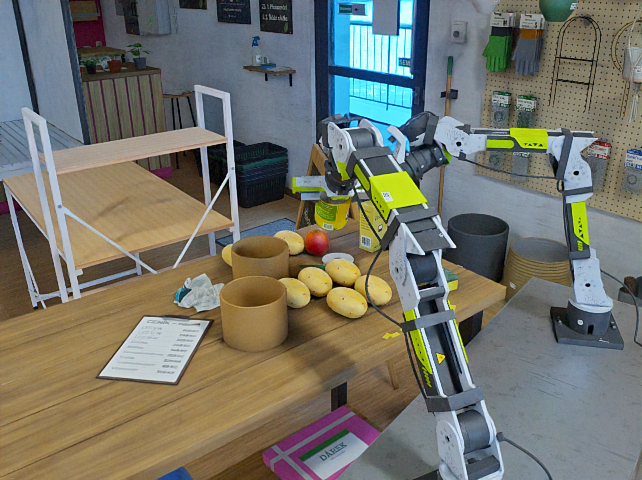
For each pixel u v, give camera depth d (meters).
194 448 0.932
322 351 1.158
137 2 5.631
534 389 1.172
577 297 1.305
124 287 1.407
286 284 1.299
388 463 0.999
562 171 1.201
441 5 3.014
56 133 3.674
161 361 1.126
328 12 3.781
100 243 2.078
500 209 3.061
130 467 0.884
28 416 0.990
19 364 1.126
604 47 2.396
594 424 1.076
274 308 1.139
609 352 1.283
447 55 3.069
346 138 0.994
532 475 0.968
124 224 2.237
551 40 2.571
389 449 1.029
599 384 1.182
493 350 1.298
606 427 1.068
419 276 0.901
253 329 1.138
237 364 1.122
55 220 2.283
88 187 2.644
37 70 3.845
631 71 2.009
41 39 3.585
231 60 4.794
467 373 0.893
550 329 1.371
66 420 0.981
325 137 1.061
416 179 1.295
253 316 1.126
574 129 2.597
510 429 1.069
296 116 4.281
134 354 1.148
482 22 2.849
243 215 4.259
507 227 2.880
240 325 1.138
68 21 3.016
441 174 3.248
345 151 1.001
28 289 3.020
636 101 2.087
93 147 2.019
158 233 2.153
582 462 0.992
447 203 3.343
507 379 1.203
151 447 0.923
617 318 1.410
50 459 0.899
